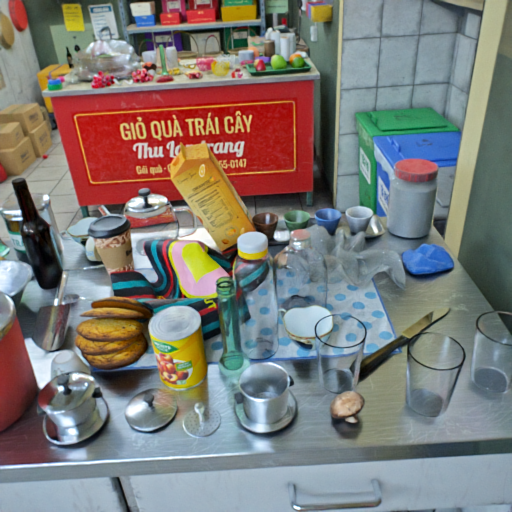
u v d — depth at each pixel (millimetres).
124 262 986
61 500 709
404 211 1049
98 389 687
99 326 763
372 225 1130
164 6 4748
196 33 4925
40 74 4661
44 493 699
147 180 3026
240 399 658
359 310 873
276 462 650
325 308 797
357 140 2820
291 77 2711
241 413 686
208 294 876
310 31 3695
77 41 4990
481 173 1082
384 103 2714
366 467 686
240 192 3085
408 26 2512
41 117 4363
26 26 4729
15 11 4516
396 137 2300
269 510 735
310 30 3692
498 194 1012
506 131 966
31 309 934
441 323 833
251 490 708
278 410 659
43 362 807
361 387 723
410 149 2157
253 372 698
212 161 974
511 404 681
